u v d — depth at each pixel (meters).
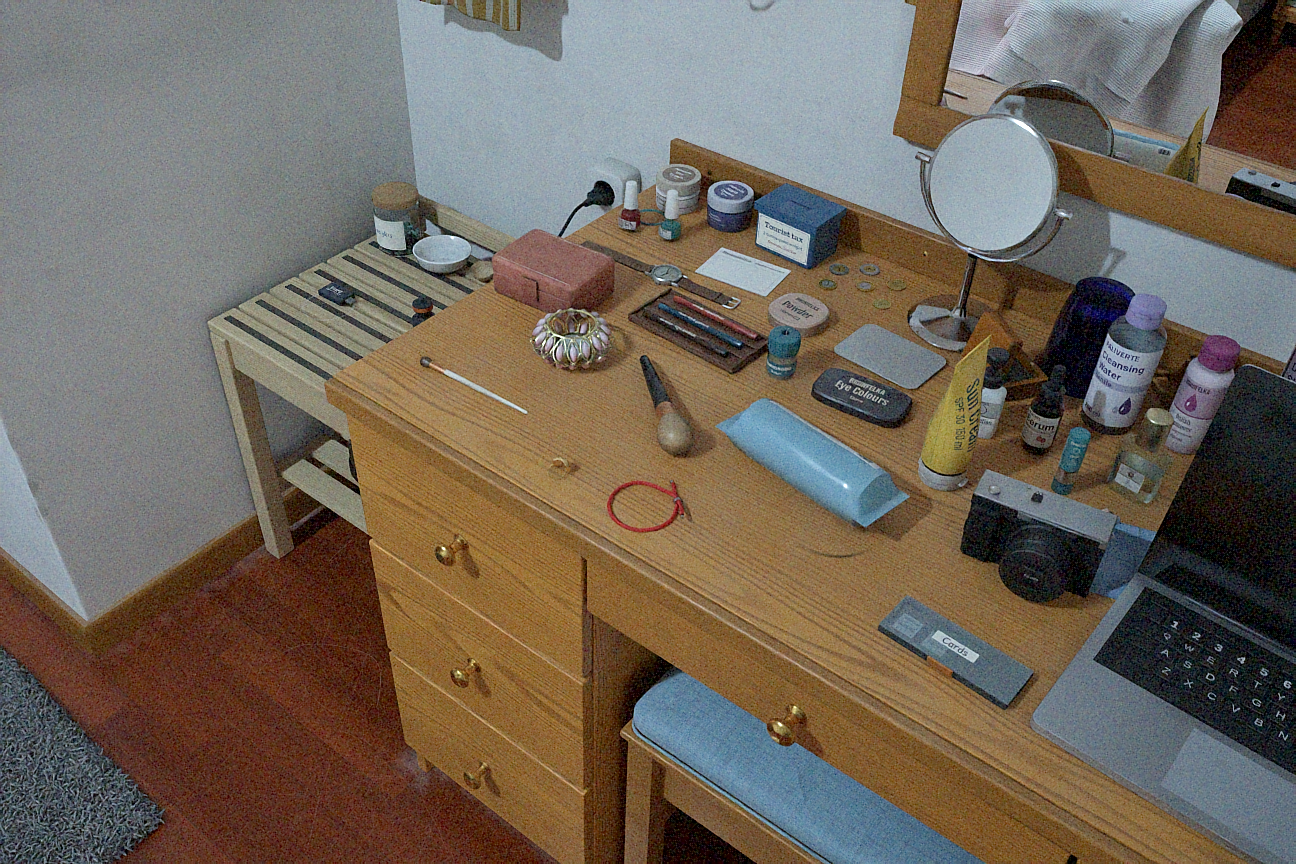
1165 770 0.884
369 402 1.219
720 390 1.252
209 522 1.974
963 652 0.969
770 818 1.212
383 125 1.913
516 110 1.779
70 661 1.872
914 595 1.031
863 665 0.968
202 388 1.839
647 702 1.292
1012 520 1.025
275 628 1.937
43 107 1.447
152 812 1.643
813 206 1.440
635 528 1.080
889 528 1.095
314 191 1.854
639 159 1.669
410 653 1.496
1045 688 0.955
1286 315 1.206
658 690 1.304
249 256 1.804
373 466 1.296
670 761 1.281
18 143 1.440
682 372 1.275
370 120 1.885
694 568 1.048
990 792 0.893
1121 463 1.119
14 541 1.884
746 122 1.517
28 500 1.697
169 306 1.723
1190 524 1.004
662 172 1.538
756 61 1.459
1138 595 1.022
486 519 1.196
